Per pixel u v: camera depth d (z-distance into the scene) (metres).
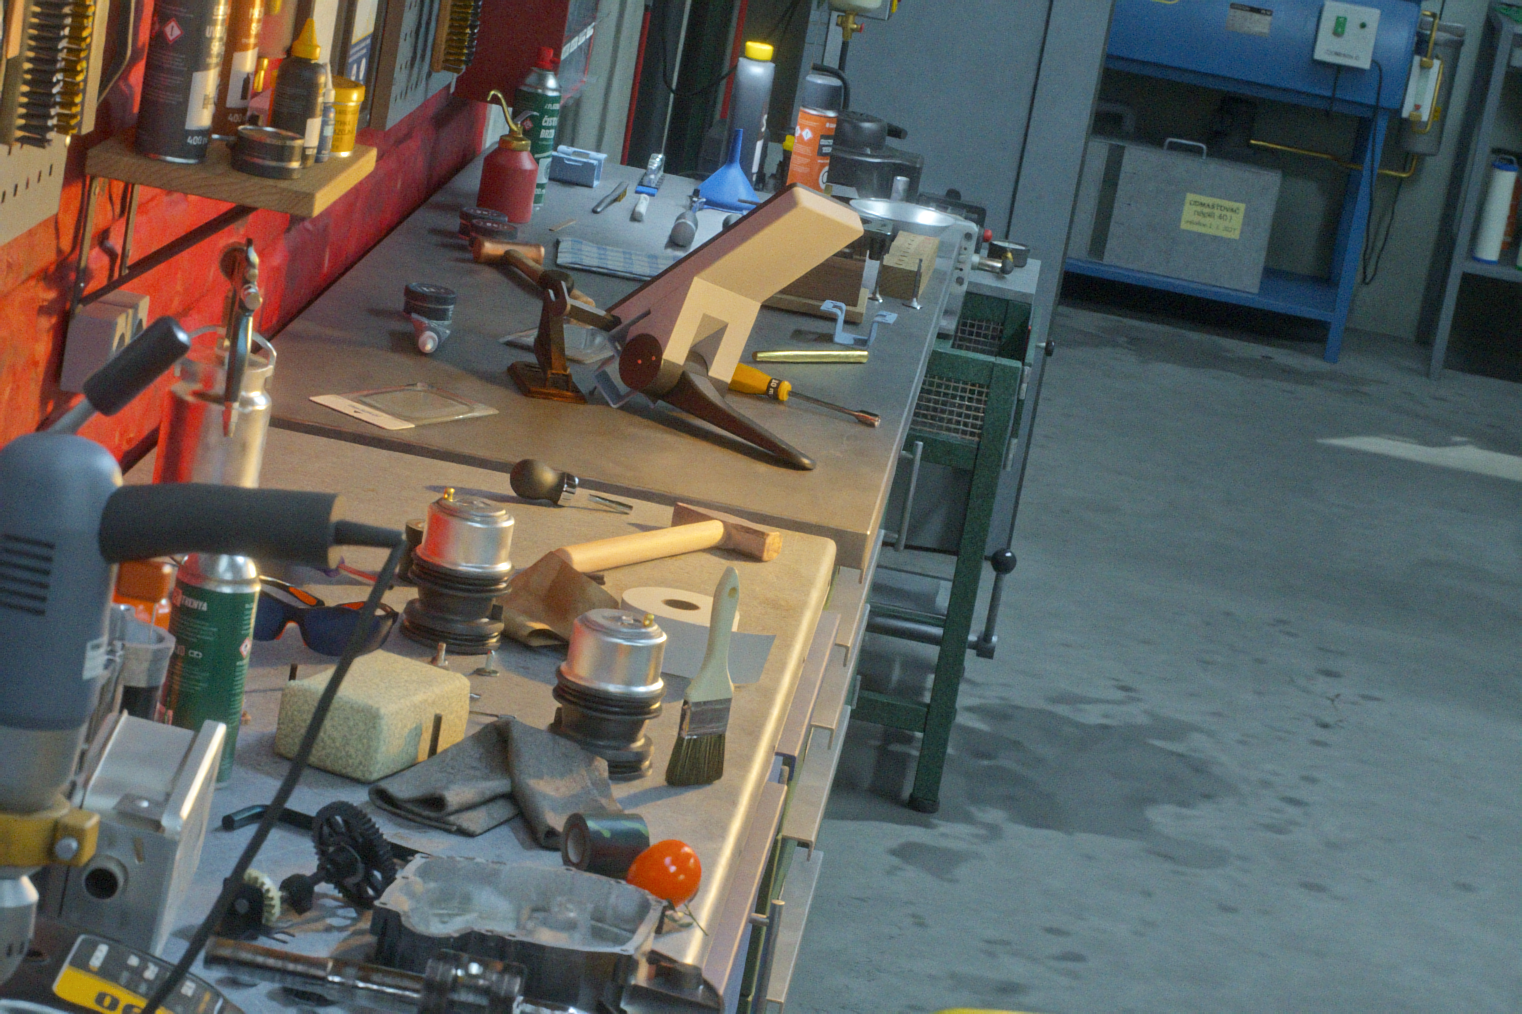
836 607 4.807
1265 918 6.610
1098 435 9.840
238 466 4.065
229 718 3.349
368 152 4.105
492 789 3.418
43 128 3.374
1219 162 11.238
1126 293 11.702
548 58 6.014
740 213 6.292
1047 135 8.295
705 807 3.540
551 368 4.895
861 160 6.827
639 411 4.914
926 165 8.287
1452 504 9.807
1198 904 6.618
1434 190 11.737
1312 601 8.659
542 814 3.381
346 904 3.165
